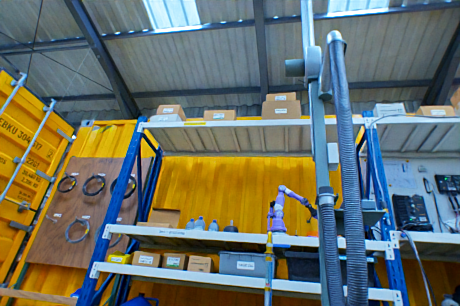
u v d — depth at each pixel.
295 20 5.264
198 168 3.283
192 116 7.525
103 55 6.303
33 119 3.395
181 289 2.621
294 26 5.573
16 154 3.177
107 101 7.967
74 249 2.916
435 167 2.695
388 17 5.186
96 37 6.065
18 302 2.828
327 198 1.506
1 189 3.003
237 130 2.815
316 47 2.145
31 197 3.331
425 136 2.564
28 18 6.241
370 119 2.413
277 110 2.692
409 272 2.364
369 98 6.683
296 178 2.997
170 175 3.312
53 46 6.705
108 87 7.519
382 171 2.157
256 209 2.935
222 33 5.885
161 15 5.799
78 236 2.987
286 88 6.643
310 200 2.880
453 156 2.687
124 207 3.072
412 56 5.702
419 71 5.938
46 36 6.511
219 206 2.989
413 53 5.651
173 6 5.619
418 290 2.309
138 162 2.848
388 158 2.830
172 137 3.065
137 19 5.889
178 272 2.036
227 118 2.750
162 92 7.335
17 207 3.129
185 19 5.790
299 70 2.212
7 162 3.044
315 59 2.091
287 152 3.044
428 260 2.299
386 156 2.816
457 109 2.524
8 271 2.997
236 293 2.517
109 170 3.375
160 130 2.929
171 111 2.975
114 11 5.817
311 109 2.024
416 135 2.566
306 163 3.090
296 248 2.347
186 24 5.881
